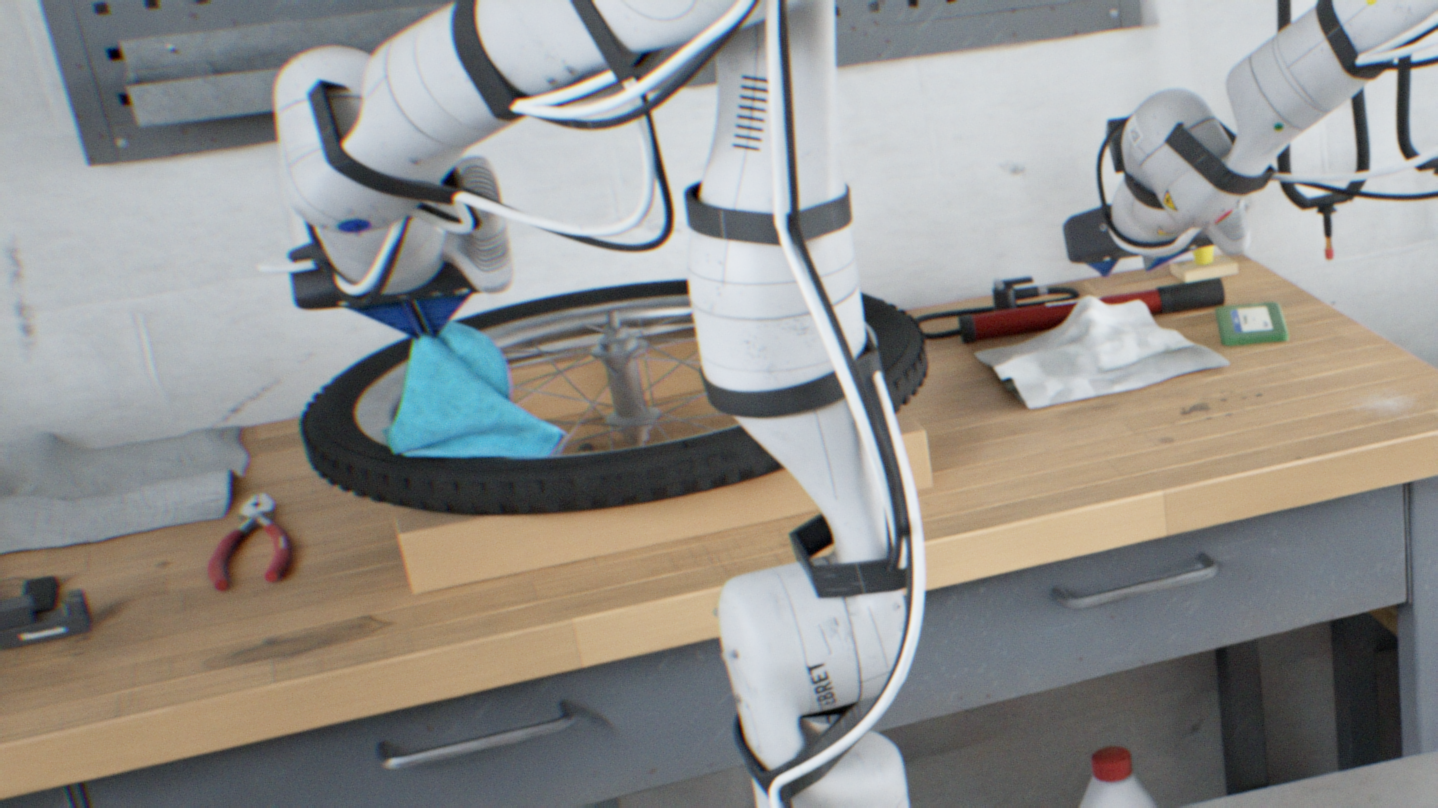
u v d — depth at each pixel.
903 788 1.391
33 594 1.667
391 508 1.821
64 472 1.923
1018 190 2.270
